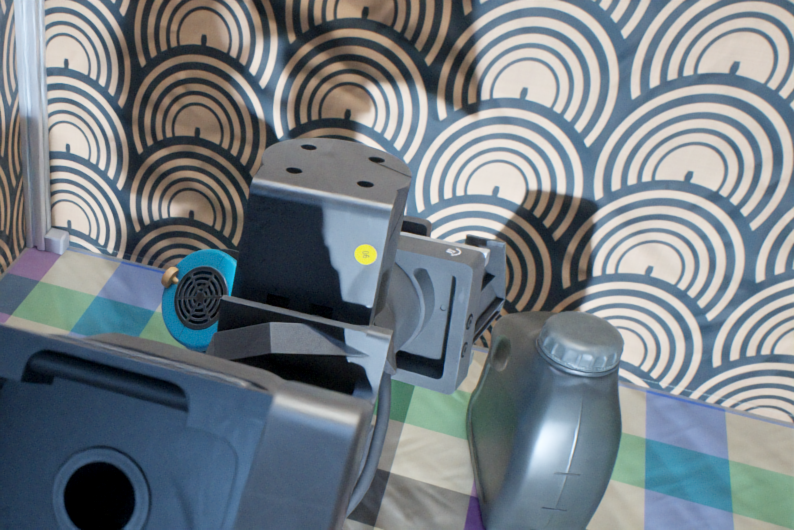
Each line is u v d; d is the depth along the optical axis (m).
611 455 0.638
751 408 0.807
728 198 0.722
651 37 0.682
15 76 0.882
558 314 0.651
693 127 0.704
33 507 0.190
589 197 0.762
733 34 0.661
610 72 0.705
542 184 0.771
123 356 0.170
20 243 0.983
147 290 0.940
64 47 0.871
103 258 0.982
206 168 0.884
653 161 0.728
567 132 0.741
